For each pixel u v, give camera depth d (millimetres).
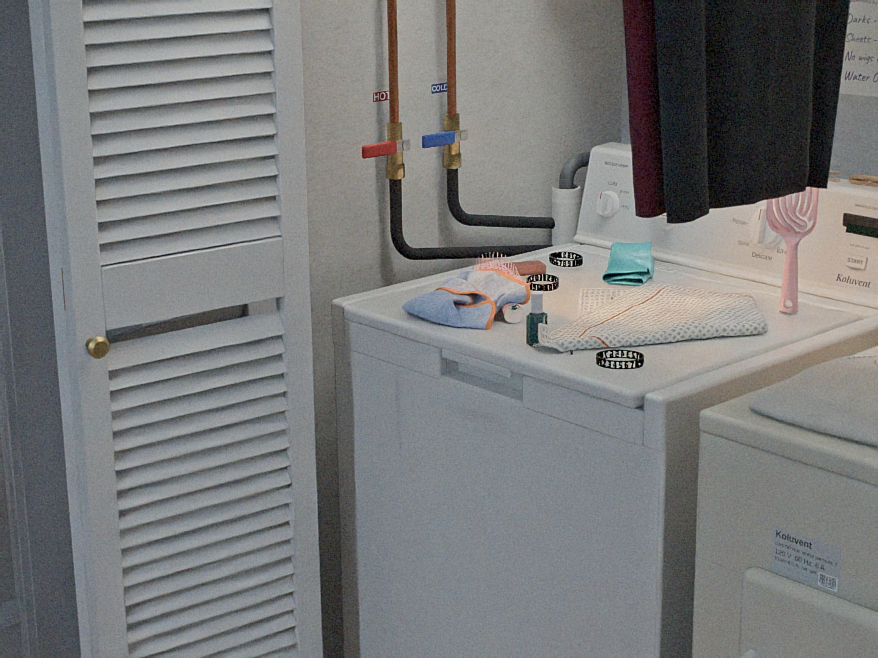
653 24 1937
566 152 3045
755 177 2043
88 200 2204
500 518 2395
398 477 2556
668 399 2118
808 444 1952
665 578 2189
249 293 2389
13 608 3190
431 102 2790
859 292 2528
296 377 2472
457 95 2828
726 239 2711
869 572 1924
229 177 2332
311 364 2483
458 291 2538
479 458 2403
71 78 2151
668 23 1894
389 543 2608
